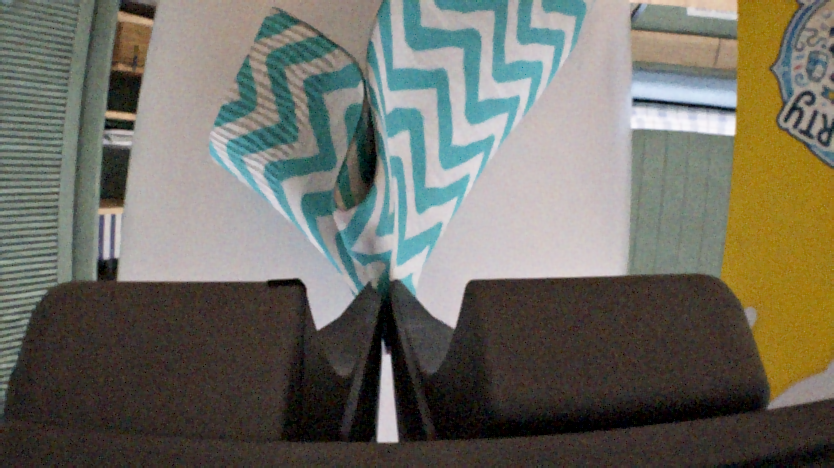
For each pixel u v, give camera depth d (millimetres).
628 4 229
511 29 156
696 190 2472
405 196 150
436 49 149
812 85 149
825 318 146
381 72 139
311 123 151
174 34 201
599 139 204
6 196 1995
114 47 2360
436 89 151
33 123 2074
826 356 145
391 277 154
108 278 2787
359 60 174
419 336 101
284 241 178
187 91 192
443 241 179
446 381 55
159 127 202
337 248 155
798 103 153
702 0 343
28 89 2015
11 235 2041
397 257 151
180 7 200
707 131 1047
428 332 104
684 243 2505
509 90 162
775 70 158
